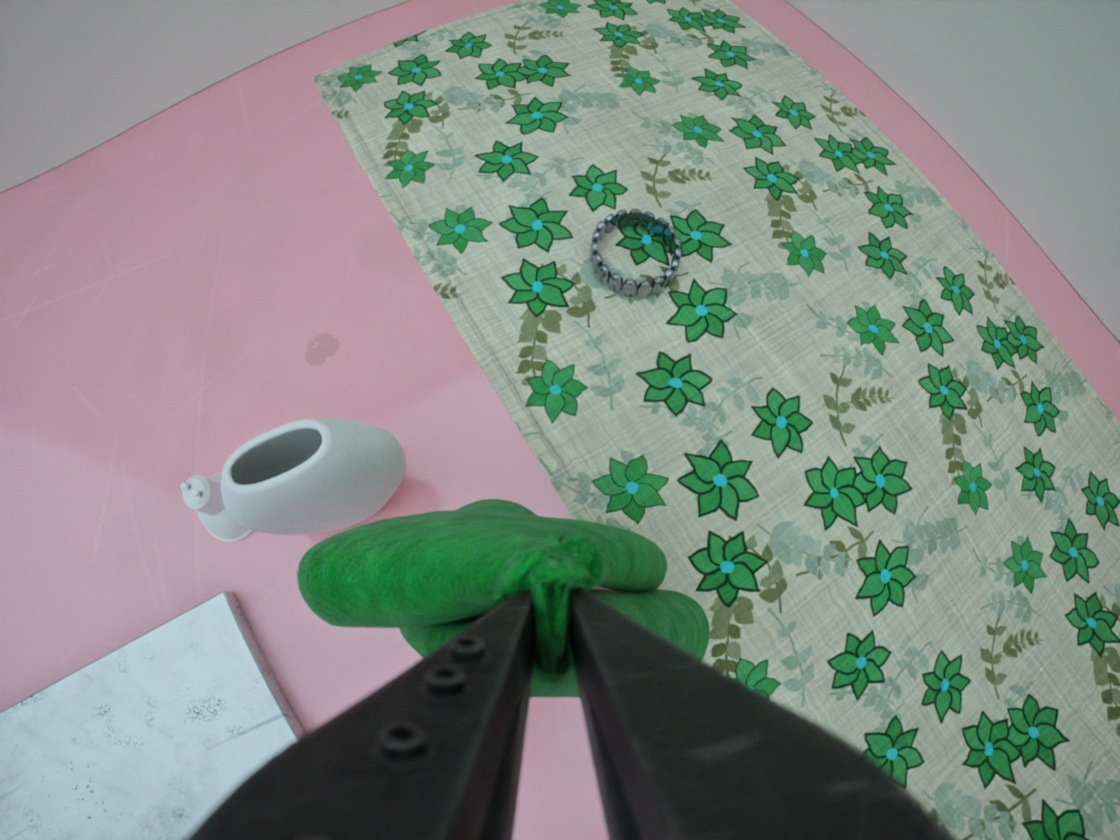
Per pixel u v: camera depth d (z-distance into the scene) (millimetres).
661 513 365
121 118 469
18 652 303
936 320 428
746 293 427
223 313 406
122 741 276
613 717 56
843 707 319
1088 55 360
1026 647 331
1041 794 294
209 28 452
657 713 53
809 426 390
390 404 386
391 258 427
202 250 427
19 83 394
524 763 306
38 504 341
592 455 378
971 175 503
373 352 399
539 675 94
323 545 141
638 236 441
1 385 375
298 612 332
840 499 372
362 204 445
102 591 323
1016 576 351
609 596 152
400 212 442
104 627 314
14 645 304
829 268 440
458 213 443
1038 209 456
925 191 484
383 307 412
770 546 359
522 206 447
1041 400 408
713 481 373
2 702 292
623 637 72
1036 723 311
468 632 75
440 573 108
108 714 281
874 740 310
